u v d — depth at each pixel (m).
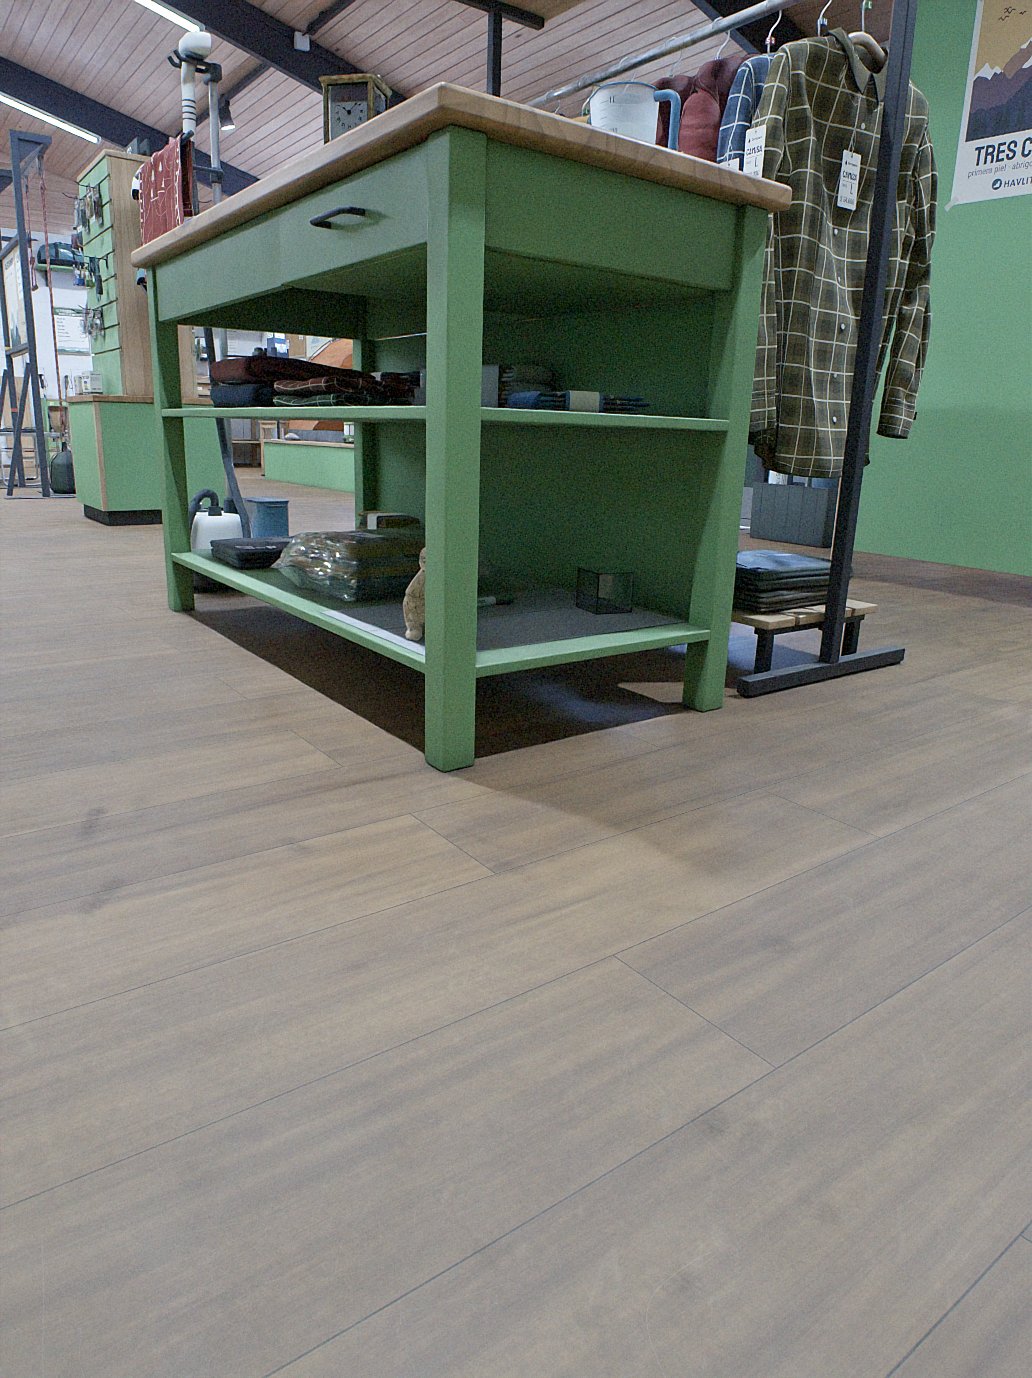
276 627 2.118
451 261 1.075
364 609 1.599
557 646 1.377
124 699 1.538
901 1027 0.736
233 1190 0.557
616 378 1.681
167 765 1.250
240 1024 0.715
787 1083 0.669
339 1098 0.640
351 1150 0.593
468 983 0.781
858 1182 0.578
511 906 0.910
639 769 1.295
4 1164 0.567
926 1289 0.502
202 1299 0.484
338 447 6.529
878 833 1.106
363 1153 0.591
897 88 1.513
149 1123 0.608
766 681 1.680
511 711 1.543
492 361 1.986
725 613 1.542
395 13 4.486
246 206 1.477
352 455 6.367
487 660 1.280
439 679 1.229
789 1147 0.607
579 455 1.796
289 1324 0.472
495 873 0.977
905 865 1.023
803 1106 0.645
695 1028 0.730
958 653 2.084
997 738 1.481
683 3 3.887
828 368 1.704
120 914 0.868
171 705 1.514
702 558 1.520
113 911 0.873
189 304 1.875
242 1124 0.611
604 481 1.748
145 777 1.205
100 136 6.474
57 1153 0.578
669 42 1.897
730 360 1.414
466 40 4.581
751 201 1.331
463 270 1.088
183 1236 0.522
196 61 2.256
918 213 1.724
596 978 0.794
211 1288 0.491
